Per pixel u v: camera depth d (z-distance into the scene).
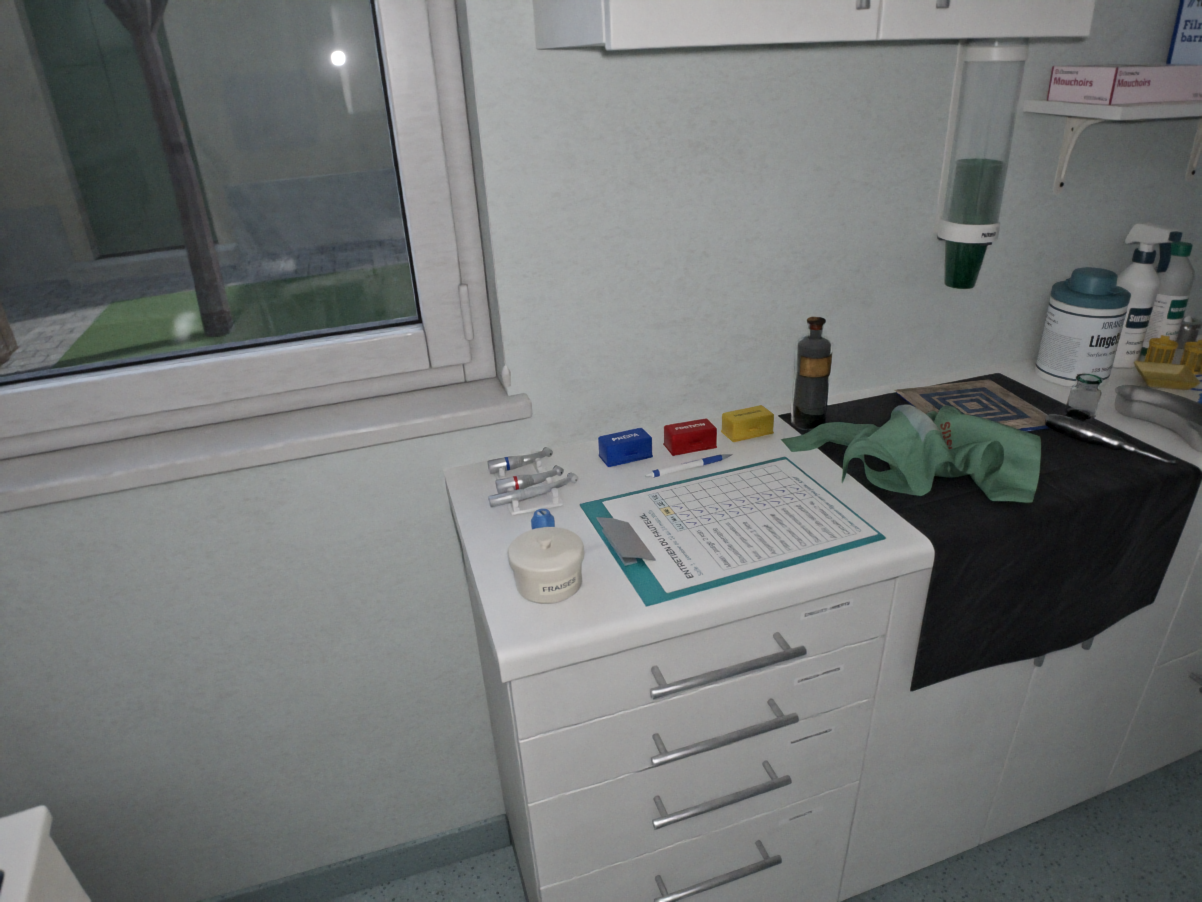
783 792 1.082
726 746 0.995
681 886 1.106
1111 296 1.229
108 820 1.221
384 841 1.436
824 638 0.963
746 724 0.988
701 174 1.069
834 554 0.907
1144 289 1.289
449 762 1.399
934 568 0.928
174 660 1.135
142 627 1.096
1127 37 1.189
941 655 1.009
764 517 0.978
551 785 0.923
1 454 1.004
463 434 1.126
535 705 0.857
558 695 0.861
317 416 1.088
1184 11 1.155
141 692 1.140
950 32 0.784
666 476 1.090
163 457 0.994
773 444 1.162
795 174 1.113
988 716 1.170
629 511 1.005
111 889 1.284
